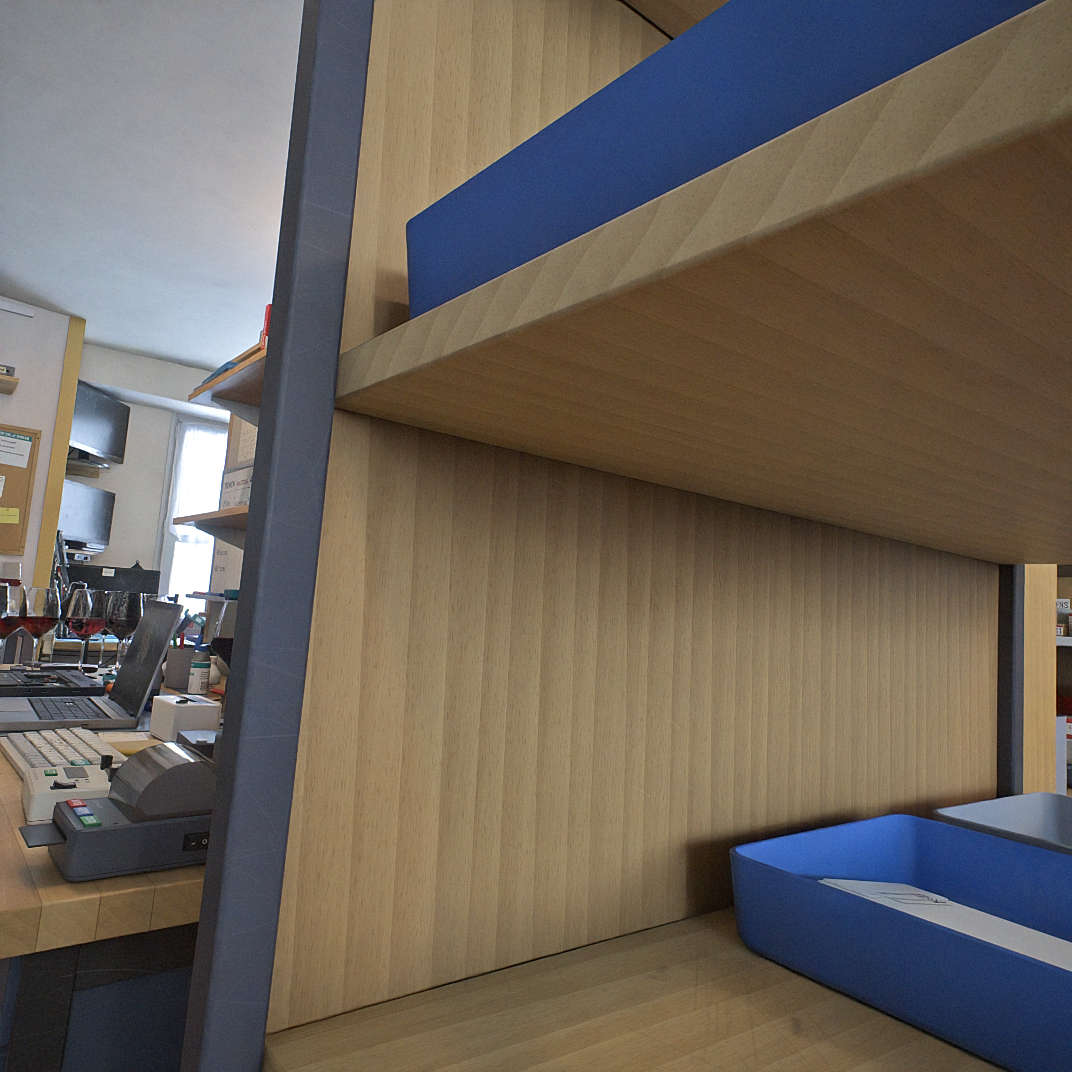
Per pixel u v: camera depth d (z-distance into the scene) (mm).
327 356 270
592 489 361
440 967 303
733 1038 280
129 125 2258
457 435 311
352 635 285
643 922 372
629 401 244
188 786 771
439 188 314
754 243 139
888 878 451
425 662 303
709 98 164
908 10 132
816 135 130
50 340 3794
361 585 288
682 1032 281
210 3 1767
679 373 213
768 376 210
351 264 289
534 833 334
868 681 507
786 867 391
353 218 291
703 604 408
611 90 187
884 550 525
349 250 277
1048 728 761
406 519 300
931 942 291
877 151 121
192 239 2953
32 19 1870
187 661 2033
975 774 597
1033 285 147
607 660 364
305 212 266
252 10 1776
